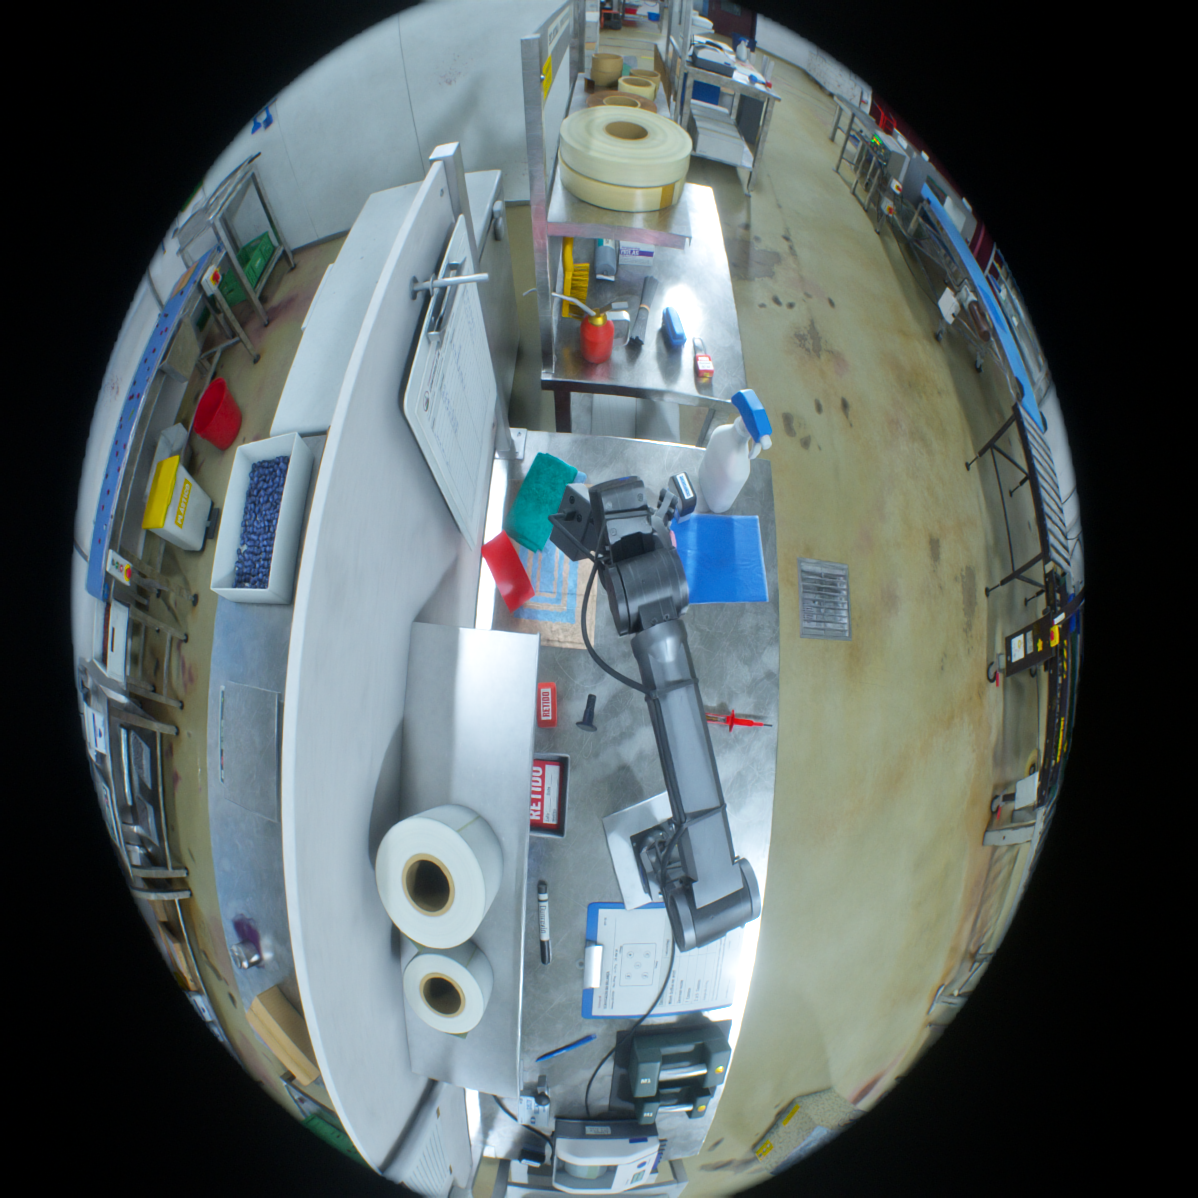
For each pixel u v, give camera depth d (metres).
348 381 0.308
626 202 0.631
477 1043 0.393
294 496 0.896
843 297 2.181
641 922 0.782
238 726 0.754
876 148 1.721
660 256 1.099
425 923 0.334
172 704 1.564
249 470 0.947
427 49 1.109
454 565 0.654
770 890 1.565
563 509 0.574
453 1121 0.492
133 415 1.078
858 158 2.455
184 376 1.338
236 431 1.951
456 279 0.379
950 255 1.785
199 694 1.687
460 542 0.678
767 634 0.897
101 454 1.042
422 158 1.864
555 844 0.818
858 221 2.427
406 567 0.466
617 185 0.605
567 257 0.842
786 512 1.875
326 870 0.282
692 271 1.089
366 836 0.364
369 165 1.812
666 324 1.013
